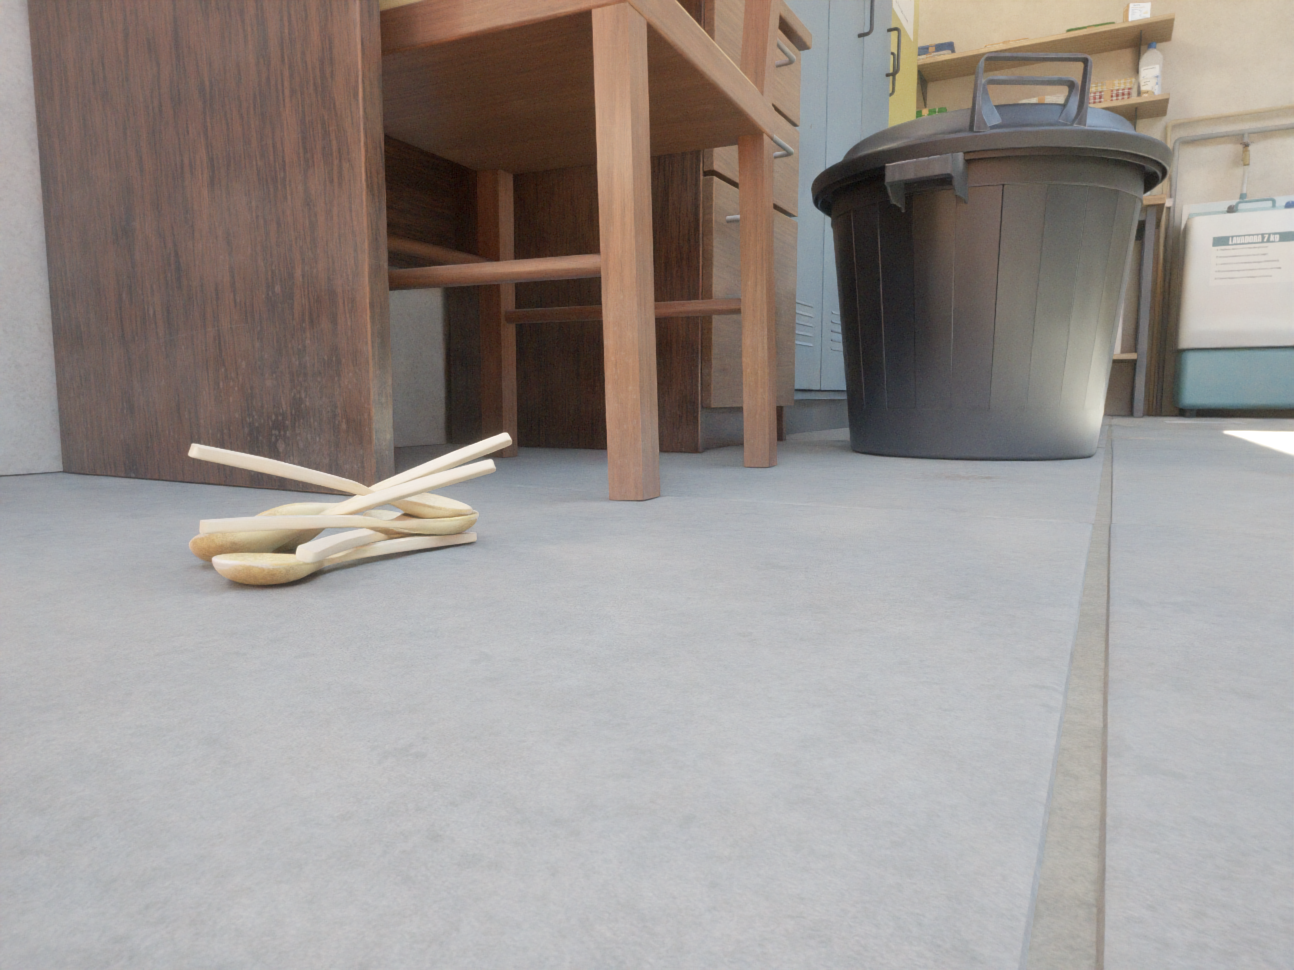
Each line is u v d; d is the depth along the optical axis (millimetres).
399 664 280
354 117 702
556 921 143
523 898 149
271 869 159
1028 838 170
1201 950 135
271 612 347
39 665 279
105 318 902
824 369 2029
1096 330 1149
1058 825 180
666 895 150
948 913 145
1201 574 420
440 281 788
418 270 798
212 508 668
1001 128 1050
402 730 225
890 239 1176
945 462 1139
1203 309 3382
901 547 498
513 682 262
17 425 948
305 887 153
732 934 140
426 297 1498
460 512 485
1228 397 3380
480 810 181
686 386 1307
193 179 810
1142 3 3700
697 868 159
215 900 149
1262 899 149
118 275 884
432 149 1075
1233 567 437
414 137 1025
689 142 1045
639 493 712
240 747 214
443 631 319
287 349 769
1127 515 631
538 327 1430
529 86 856
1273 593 380
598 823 176
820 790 191
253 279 782
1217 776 197
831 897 150
